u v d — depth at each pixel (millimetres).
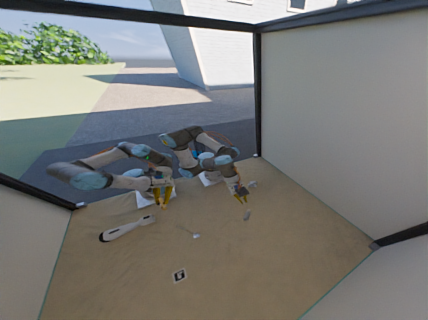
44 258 541
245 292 505
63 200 708
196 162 750
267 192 881
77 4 371
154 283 520
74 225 690
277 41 562
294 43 512
